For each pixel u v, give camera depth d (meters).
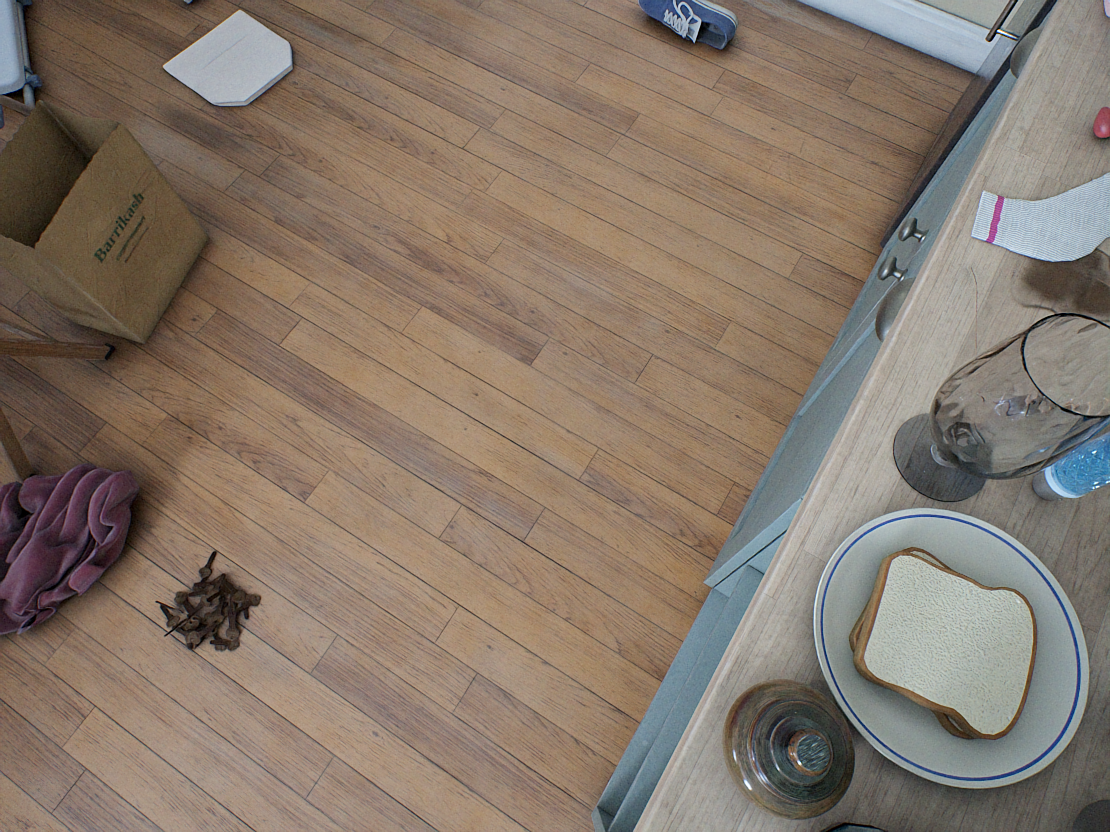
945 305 0.627
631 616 1.369
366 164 1.767
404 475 1.473
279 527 1.433
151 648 1.348
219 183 1.746
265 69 1.859
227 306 1.619
